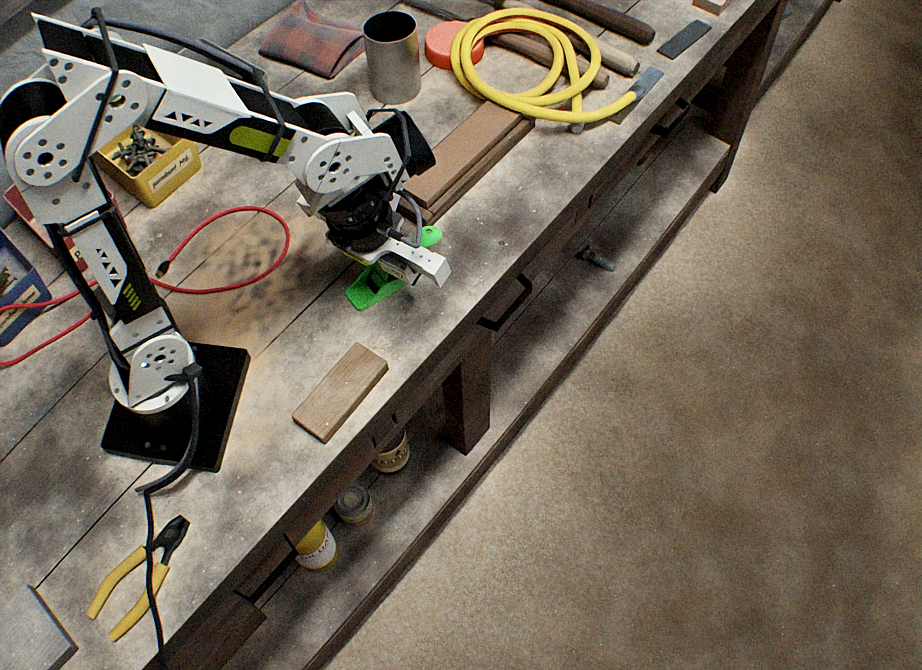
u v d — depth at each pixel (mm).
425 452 1484
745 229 2021
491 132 950
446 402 1322
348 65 1080
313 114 619
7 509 723
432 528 1455
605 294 1674
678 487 1638
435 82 1055
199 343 814
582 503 1626
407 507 1425
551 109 1021
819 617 1462
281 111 588
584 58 1080
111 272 559
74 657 641
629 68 1037
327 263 888
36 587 680
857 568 1514
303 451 763
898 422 1700
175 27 1011
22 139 429
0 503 726
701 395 1758
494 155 947
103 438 753
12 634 628
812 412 1724
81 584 683
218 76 547
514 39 1068
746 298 1900
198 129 509
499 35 1075
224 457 760
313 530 1202
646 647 1454
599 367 1803
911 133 2241
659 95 1037
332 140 604
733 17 1143
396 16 981
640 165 1874
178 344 668
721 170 1986
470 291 864
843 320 1860
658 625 1477
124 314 600
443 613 1504
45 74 463
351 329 840
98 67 429
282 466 755
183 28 1024
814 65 2411
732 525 1586
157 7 962
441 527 1604
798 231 2016
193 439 696
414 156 682
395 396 805
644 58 1081
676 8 1152
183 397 715
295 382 806
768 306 1886
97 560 697
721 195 2086
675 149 1909
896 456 1652
